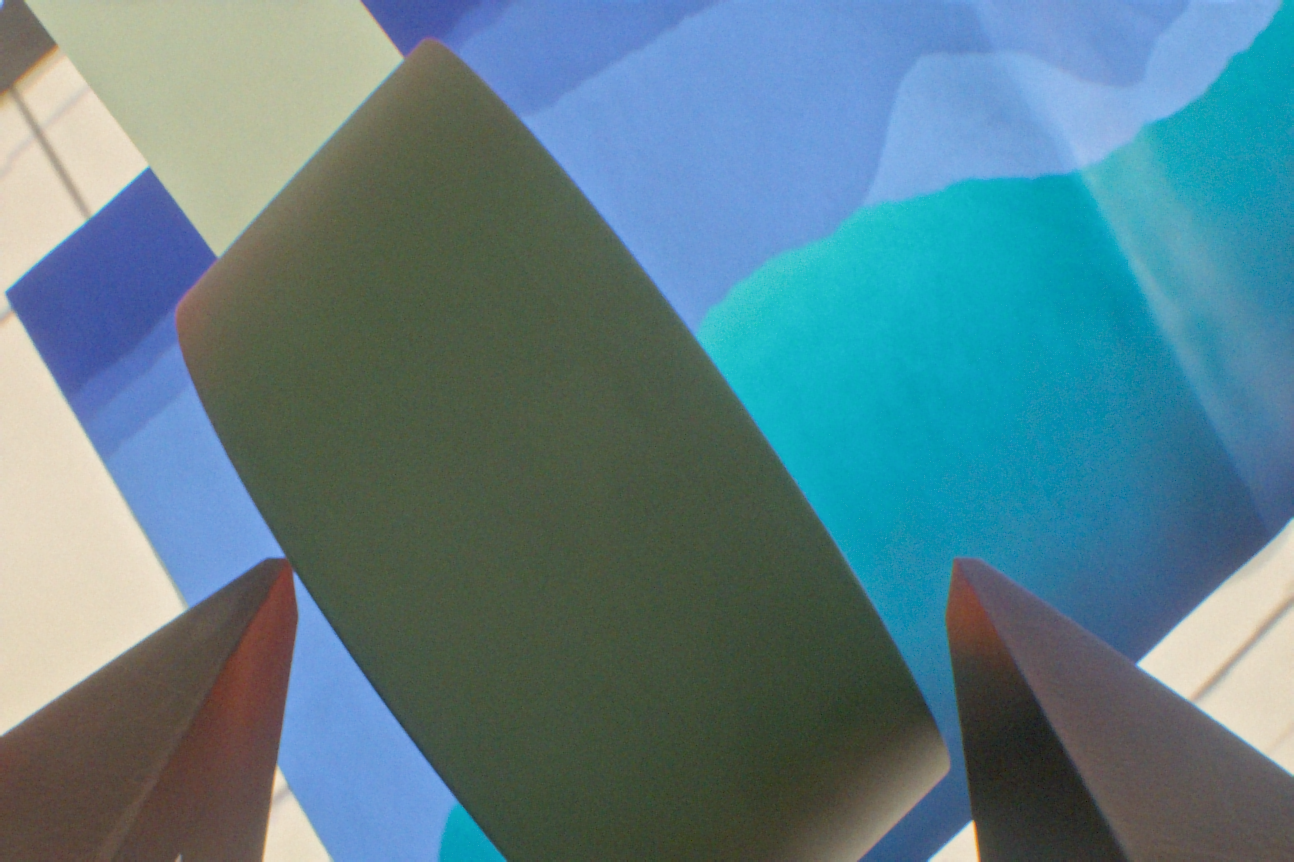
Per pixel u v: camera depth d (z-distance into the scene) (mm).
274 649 124
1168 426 395
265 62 173
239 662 113
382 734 401
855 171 395
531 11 392
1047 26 391
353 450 106
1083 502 400
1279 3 391
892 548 400
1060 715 96
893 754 116
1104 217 390
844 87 394
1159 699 97
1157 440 397
